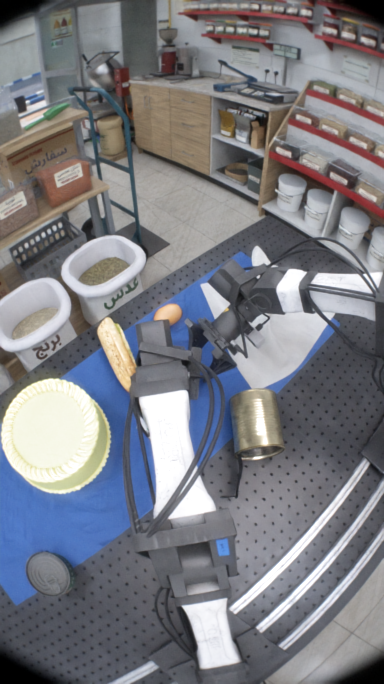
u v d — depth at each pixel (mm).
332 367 801
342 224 1967
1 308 1110
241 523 596
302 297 526
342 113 1662
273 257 1029
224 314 656
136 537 281
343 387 768
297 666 802
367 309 456
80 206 2526
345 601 474
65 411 659
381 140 1585
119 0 2048
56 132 1120
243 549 564
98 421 648
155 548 273
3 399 743
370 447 650
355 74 1497
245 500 635
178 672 373
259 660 391
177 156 2698
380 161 1544
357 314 481
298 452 680
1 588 470
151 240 2219
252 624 463
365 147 1571
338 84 1660
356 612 935
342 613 945
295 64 1768
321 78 1718
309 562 537
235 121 2140
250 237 1085
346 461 662
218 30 1786
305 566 533
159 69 2707
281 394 762
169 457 362
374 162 1582
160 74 2358
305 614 466
